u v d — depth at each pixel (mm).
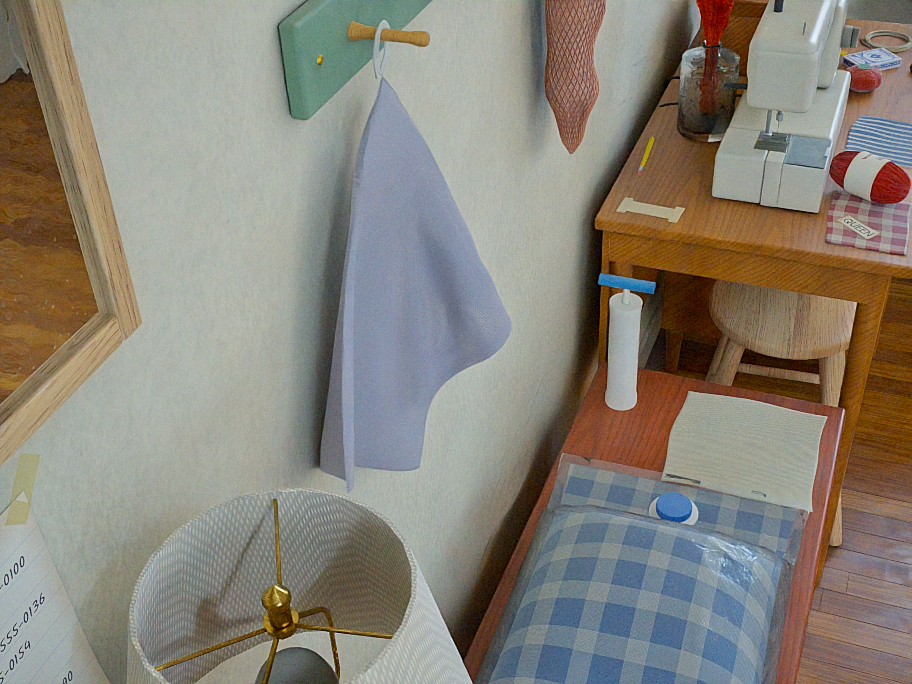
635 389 1868
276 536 743
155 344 808
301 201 973
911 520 2327
